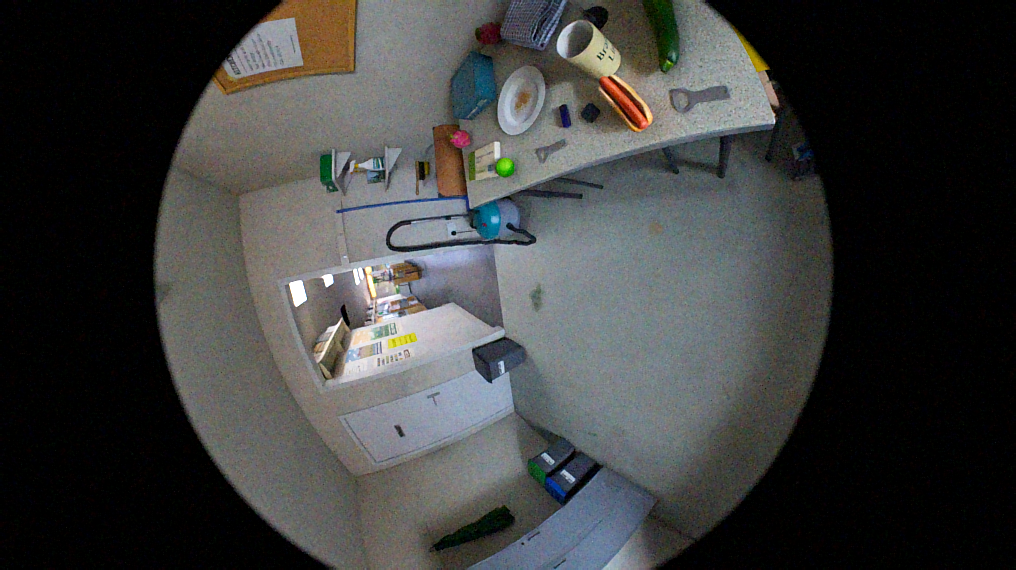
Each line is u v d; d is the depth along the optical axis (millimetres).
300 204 1162
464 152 767
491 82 491
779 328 302
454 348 1986
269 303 1056
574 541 583
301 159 884
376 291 10359
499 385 2357
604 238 1062
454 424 2051
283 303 1122
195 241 397
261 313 1010
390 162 1207
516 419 2386
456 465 1715
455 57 534
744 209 412
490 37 373
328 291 3221
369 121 818
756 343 393
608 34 192
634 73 199
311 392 1231
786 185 228
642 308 919
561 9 215
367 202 1472
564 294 1421
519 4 241
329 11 170
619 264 1009
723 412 478
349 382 1431
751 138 298
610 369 1141
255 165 660
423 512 1090
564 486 1105
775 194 280
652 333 875
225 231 682
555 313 1537
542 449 1832
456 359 2019
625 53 191
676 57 122
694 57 110
